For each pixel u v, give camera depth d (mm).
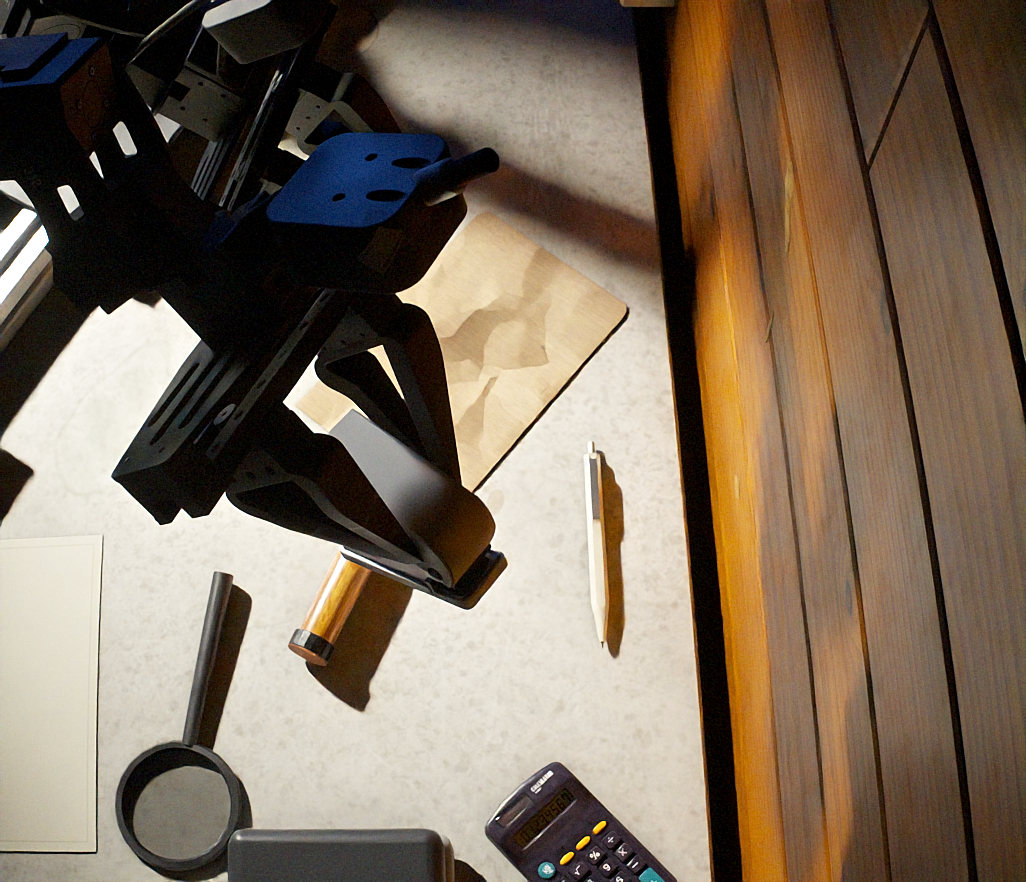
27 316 896
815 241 565
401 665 802
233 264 411
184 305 441
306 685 796
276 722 787
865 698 504
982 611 376
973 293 377
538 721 789
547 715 791
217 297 429
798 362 608
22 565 824
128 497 845
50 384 879
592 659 805
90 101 408
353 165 384
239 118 563
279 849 690
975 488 381
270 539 835
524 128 968
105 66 418
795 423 618
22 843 750
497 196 942
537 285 910
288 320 426
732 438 783
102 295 423
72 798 763
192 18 578
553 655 806
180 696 792
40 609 812
